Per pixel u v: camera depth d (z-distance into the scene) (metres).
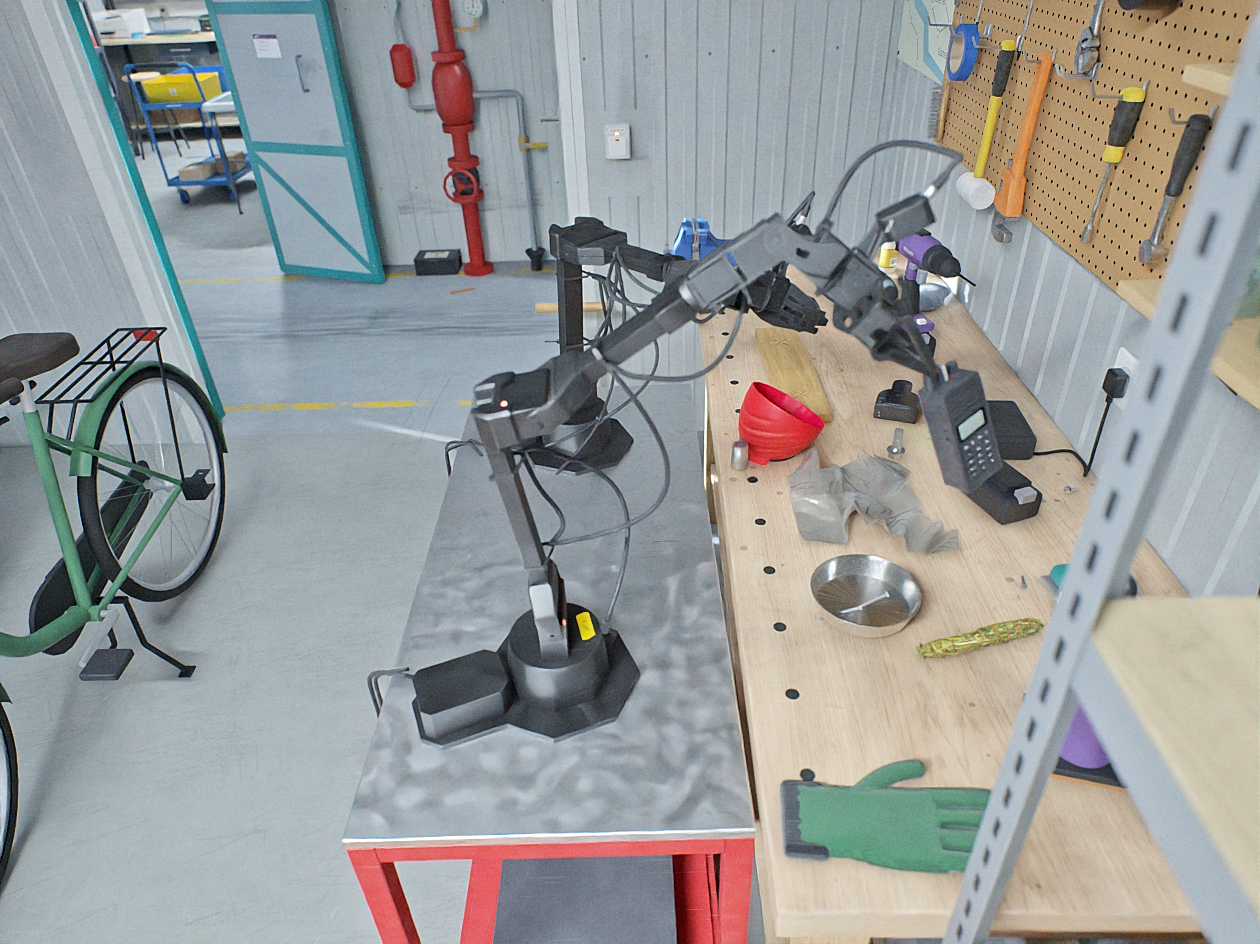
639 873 1.489
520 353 3.975
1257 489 1.056
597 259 1.306
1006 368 1.766
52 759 2.141
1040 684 0.558
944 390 0.858
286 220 4.772
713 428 1.636
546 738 1.063
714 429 1.617
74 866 1.894
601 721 1.077
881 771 0.948
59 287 3.049
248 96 4.416
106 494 3.131
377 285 4.781
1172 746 0.434
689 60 2.575
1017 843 0.678
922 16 2.300
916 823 0.891
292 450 3.335
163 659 2.415
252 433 3.459
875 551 1.296
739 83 2.613
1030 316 1.677
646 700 1.114
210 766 2.102
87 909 1.810
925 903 0.844
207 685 2.326
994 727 1.016
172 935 1.756
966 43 1.776
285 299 4.663
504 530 1.431
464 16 4.300
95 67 2.793
